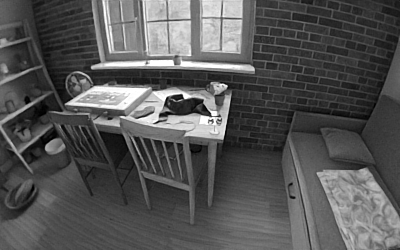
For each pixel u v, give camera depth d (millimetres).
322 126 1508
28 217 1140
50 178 1558
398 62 1112
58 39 1773
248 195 1505
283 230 1196
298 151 1342
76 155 1247
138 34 1658
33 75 1852
